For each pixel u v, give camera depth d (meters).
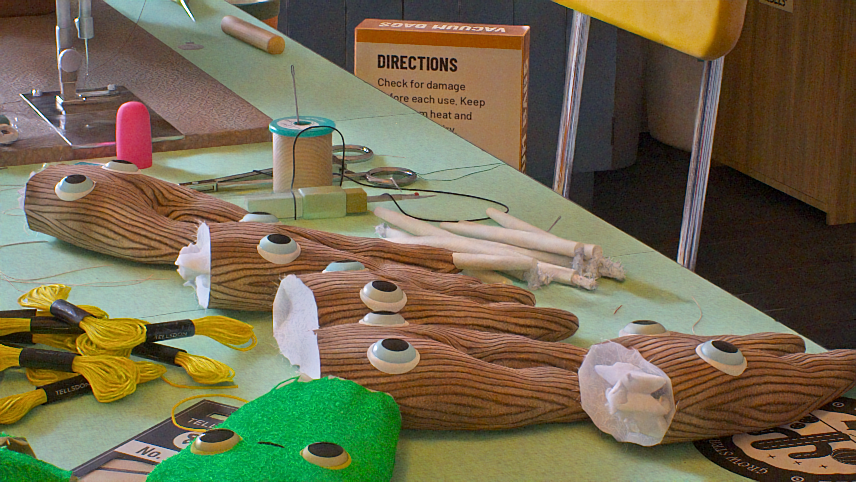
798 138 3.630
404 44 1.797
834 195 3.556
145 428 0.762
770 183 3.732
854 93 3.513
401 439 0.754
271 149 1.149
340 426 0.703
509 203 1.051
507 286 0.882
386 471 0.686
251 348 0.843
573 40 2.014
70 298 0.902
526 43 1.798
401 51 1.800
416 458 0.738
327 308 0.799
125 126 1.099
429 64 1.799
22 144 1.123
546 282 0.922
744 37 3.761
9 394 0.793
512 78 1.789
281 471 0.658
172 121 1.175
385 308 0.803
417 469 0.728
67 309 0.822
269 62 1.364
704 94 1.792
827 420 0.775
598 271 0.934
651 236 3.501
